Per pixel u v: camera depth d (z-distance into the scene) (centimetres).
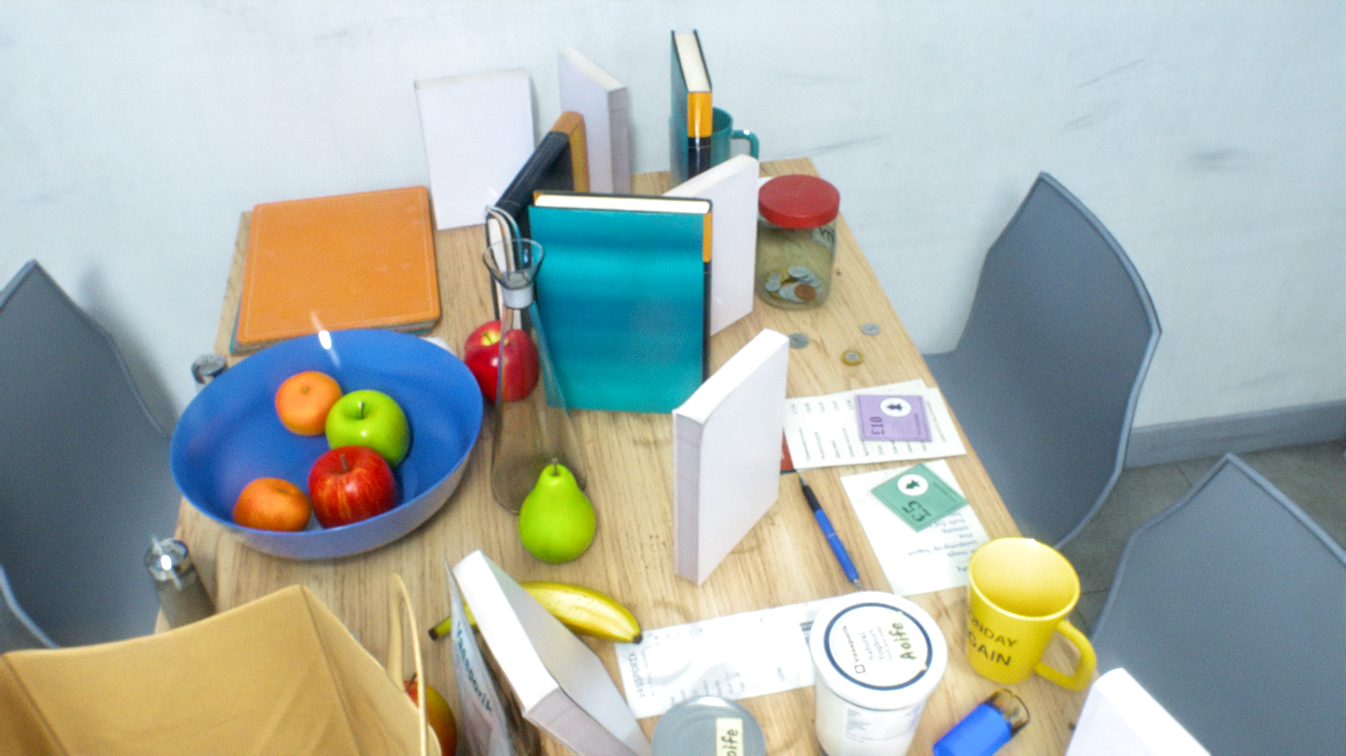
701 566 97.5
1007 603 93.6
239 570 100.6
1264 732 102.5
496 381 113.0
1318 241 189.5
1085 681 85.4
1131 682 68.7
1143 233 181.6
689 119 121.3
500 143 137.8
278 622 57.8
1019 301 148.3
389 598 49.3
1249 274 191.4
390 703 54.5
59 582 120.8
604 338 110.3
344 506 98.5
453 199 140.8
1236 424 212.5
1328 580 95.1
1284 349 204.4
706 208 102.3
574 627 93.5
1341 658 93.9
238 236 142.1
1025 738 87.3
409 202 144.6
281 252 136.0
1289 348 204.4
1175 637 112.1
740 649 93.7
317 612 57.6
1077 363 135.2
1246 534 102.3
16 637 167.7
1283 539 98.9
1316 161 178.8
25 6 130.6
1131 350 122.0
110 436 138.9
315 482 99.3
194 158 145.5
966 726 84.6
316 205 144.2
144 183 146.4
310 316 126.2
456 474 99.0
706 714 76.8
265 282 131.3
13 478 117.4
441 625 92.2
